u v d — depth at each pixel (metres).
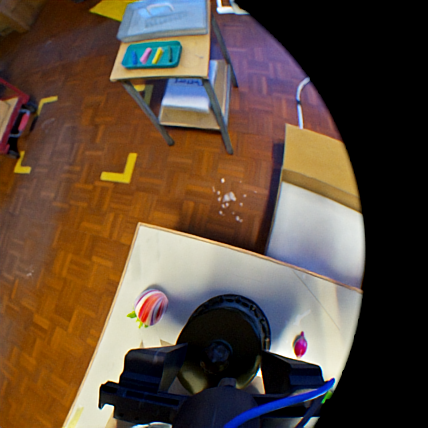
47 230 1.570
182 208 1.076
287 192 0.643
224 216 0.947
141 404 0.154
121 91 1.376
